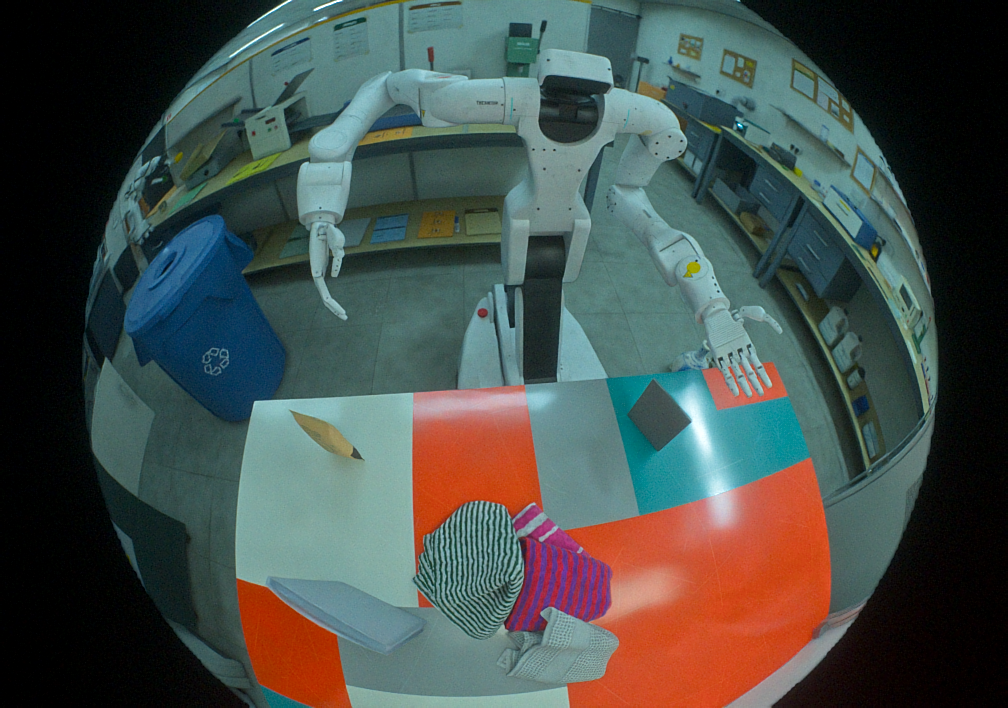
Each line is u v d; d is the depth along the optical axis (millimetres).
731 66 2029
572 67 405
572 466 603
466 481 580
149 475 1077
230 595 880
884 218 967
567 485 583
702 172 2612
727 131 2023
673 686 350
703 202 2862
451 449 612
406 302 1857
